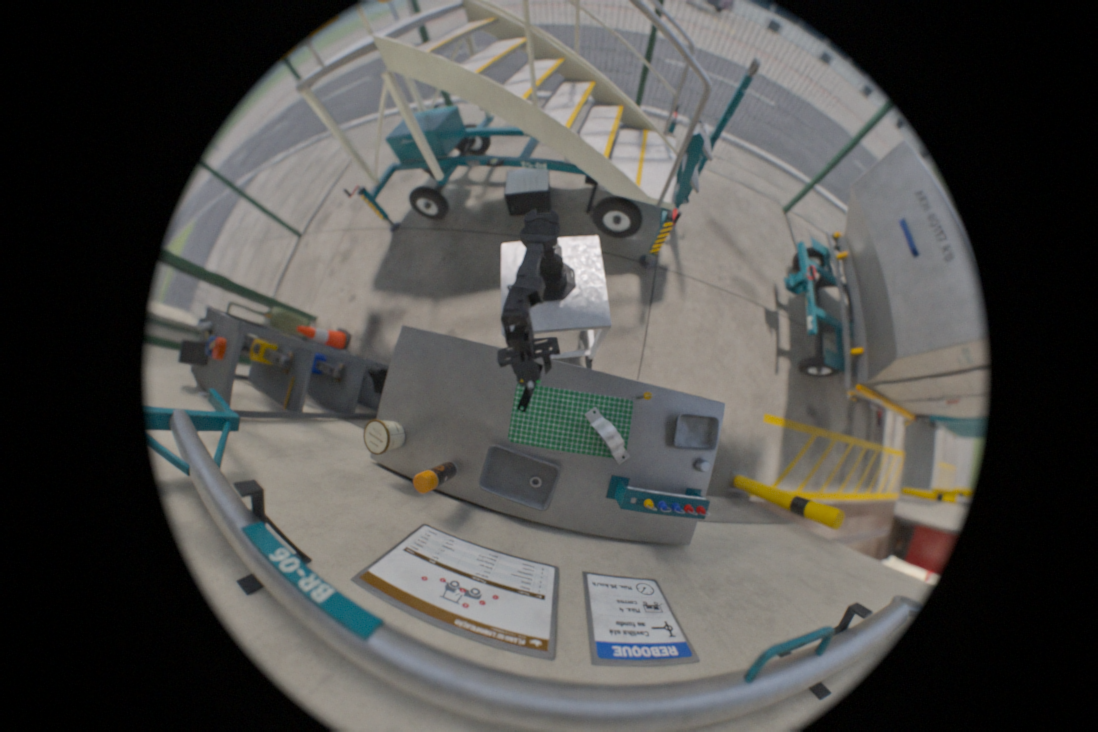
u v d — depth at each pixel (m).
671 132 1.548
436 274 1.866
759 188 2.076
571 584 0.504
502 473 0.807
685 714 0.099
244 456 0.370
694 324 1.803
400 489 0.721
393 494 0.668
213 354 0.411
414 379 0.856
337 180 2.155
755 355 1.771
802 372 1.687
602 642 0.315
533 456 0.820
